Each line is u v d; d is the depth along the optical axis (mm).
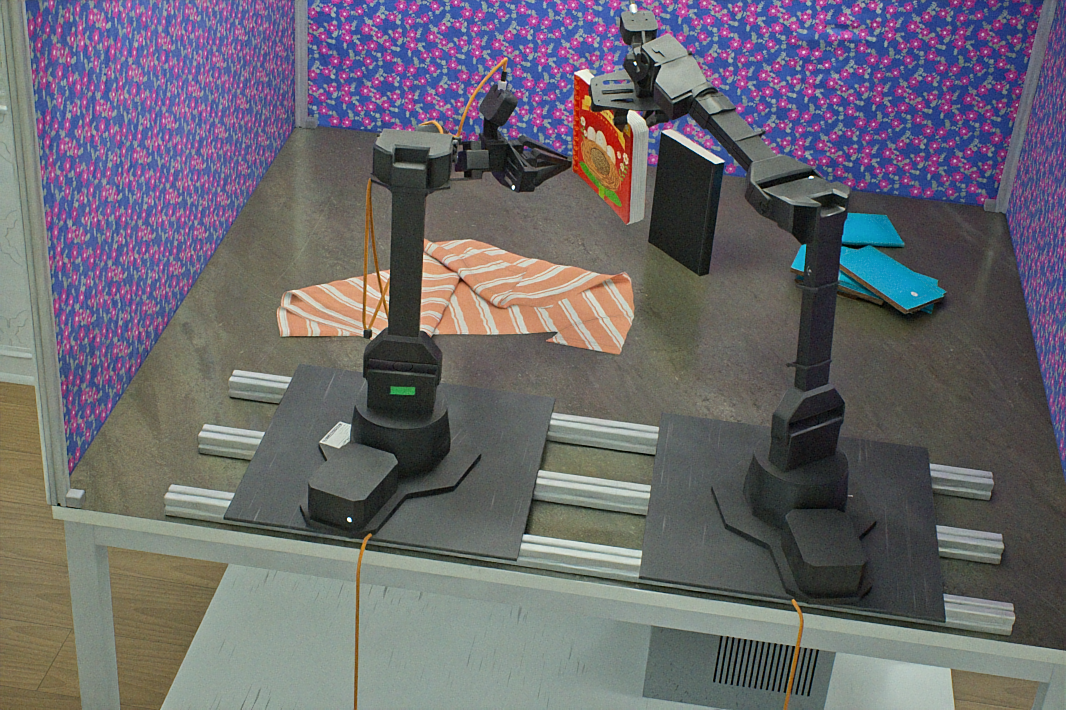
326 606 3078
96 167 2218
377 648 2991
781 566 2135
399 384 2228
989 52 3016
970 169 3135
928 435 2495
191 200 2657
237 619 3032
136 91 2334
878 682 3001
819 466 2200
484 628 3055
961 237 3054
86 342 2268
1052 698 2156
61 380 2193
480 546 2144
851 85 3085
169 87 2474
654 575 2118
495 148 2451
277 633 3007
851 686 2987
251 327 2629
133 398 2441
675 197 2864
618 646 3037
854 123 3122
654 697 2924
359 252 2859
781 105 3124
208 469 2307
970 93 3060
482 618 3078
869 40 3036
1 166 3756
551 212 3032
